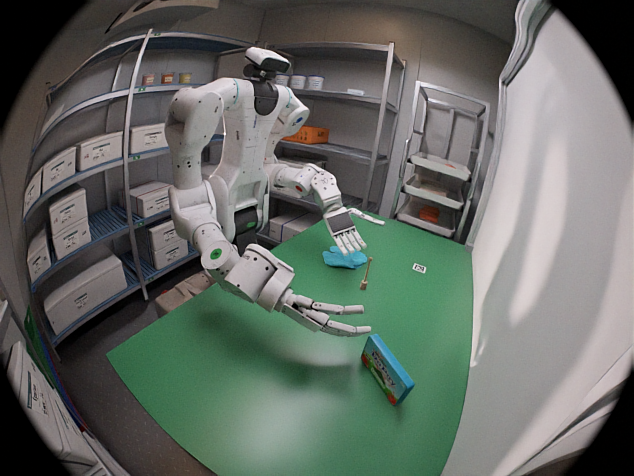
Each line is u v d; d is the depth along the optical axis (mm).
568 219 256
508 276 531
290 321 649
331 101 2013
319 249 1000
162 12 715
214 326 587
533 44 151
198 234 596
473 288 887
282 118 915
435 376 526
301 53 1788
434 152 1806
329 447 363
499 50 1122
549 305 268
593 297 125
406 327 676
